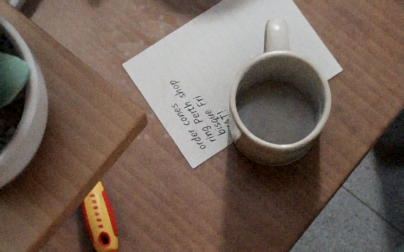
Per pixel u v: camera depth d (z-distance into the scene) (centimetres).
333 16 89.4
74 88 51.0
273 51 80.4
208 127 87.4
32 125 44.3
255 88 87.3
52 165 50.2
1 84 43.4
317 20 89.3
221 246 85.4
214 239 85.5
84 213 84.0
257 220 85.8
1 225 49.6
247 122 86.7
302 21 89.3
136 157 86.9
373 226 159.9
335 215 160.2
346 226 159.9
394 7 89.5
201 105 87.8
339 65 88.4
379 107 87.7
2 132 45.3
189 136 87.2
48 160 50.3
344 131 87.3
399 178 161.4
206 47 88.8
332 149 87.0
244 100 87.1
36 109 44.4
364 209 160.4
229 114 82.6
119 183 86.5
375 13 89.4
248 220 85.8
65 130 50.6
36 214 49.7
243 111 86.9
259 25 89.2
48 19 89.5
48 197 49.9
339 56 88.7
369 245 159.3
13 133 45.5
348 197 160.8
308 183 86.4
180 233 85.6
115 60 88.7
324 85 79.7
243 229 85.7
